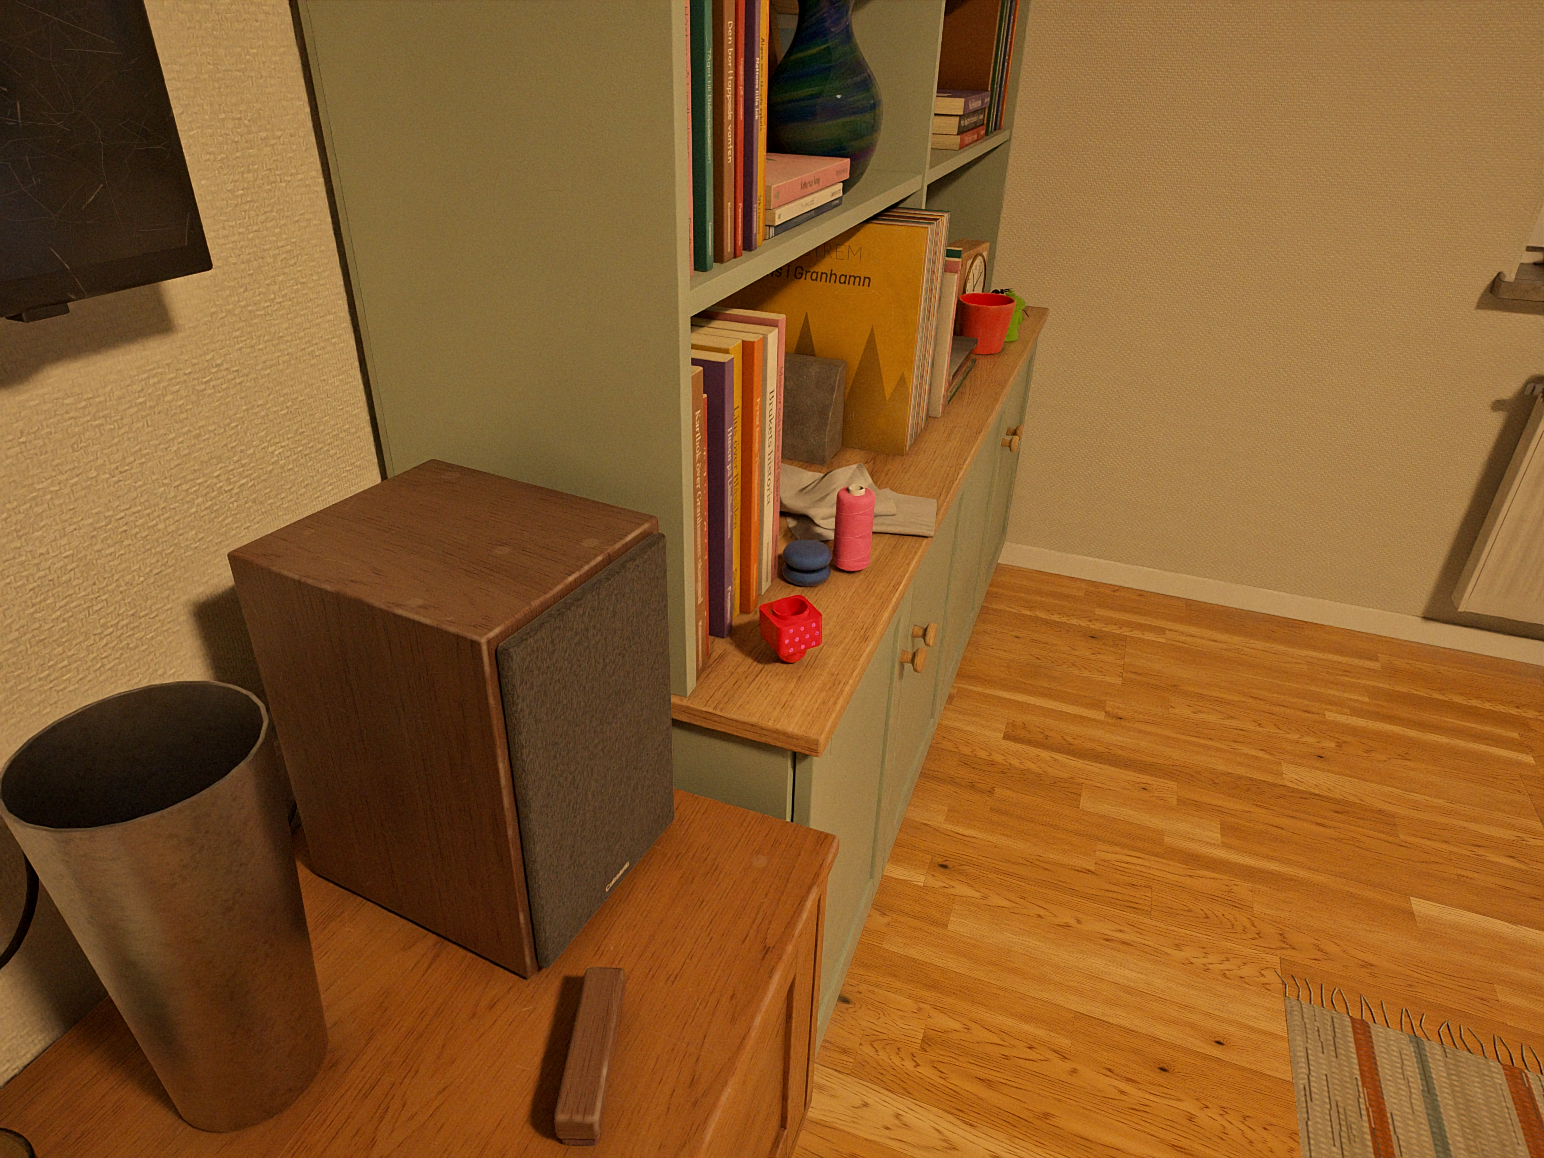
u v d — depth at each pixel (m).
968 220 2.132
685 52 0.647
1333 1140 1.211
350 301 0.829
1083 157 2.034
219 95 0.683
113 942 0.511
